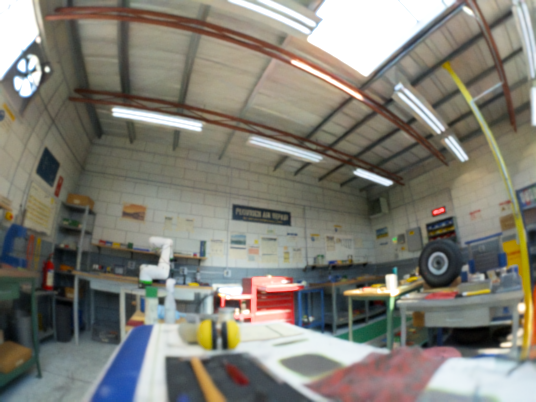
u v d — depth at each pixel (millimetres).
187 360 399
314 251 4123
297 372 398
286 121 2970
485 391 129
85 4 880
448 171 3413
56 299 1729
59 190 1901
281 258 3743
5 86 596
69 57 1316
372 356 427
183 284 2322
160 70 1932
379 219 5005
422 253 1565
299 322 2950
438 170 3636
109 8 972
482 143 2693
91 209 2375
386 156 3846
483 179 2686
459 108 2265
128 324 718
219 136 3268
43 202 1532
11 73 607
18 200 1067
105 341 1754
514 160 2081
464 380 188
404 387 242
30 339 767
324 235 4325
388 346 1307
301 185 4488
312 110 2765
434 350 1225
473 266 1370
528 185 1647
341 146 3599
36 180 1358
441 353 1118
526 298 734
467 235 2894
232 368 369
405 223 4286
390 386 246
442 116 2541
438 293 1189
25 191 1161
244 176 3913
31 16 498
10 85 653
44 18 632
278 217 3977
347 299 4141
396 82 2105
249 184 3912
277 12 1168
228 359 456
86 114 2250
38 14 541
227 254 3299
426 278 1472
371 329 2929
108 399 188
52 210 1752
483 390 134
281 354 524
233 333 547
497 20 817
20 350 509
